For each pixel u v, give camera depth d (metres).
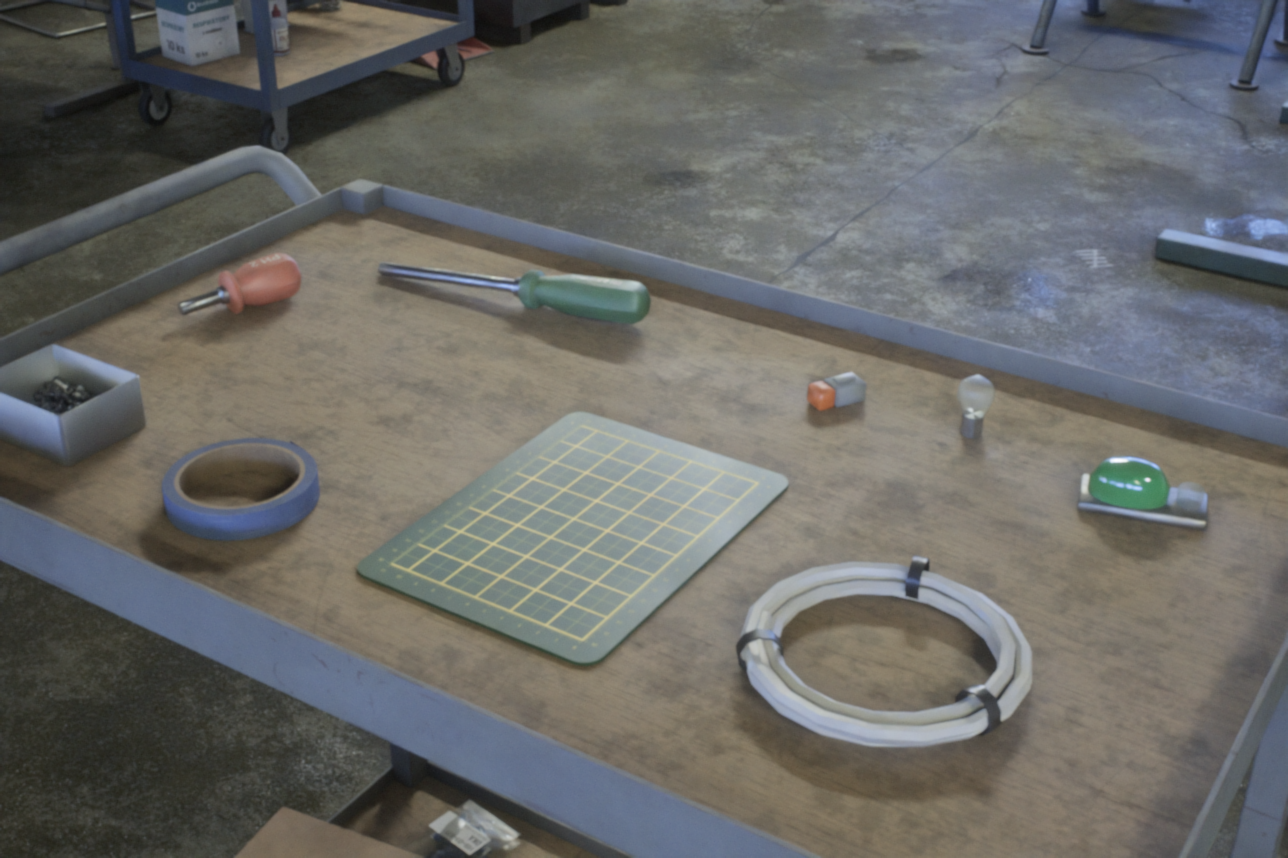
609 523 1.021
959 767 0.827
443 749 0.862
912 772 0.824
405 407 1.157
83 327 1.265
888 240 3.612
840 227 3.676
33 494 1.051
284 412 1.149
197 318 1.282
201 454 1.060
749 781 0.817
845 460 1.096
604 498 1.047
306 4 4.660
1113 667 0.900
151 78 4.121
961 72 4.707
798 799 0.806
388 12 4.619
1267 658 0.908
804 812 0.798
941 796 0.809
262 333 1.259
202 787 2.050
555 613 0.937
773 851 0.755
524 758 0.827
